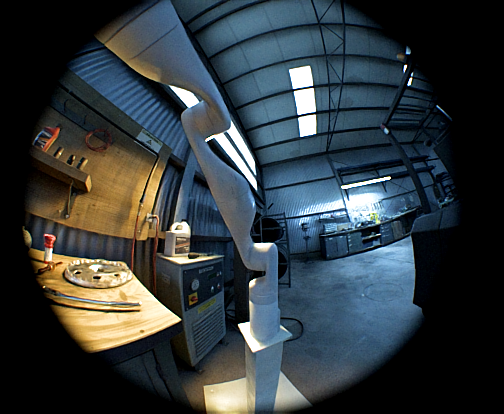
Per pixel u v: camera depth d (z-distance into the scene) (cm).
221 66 220.6
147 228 61.9
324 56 135.6
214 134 21.9
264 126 406.6
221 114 16.9
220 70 232.5
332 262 244.6
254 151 517.0
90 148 25.5
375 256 157.7
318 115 332.0
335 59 133.2
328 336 36.4
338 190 394.6
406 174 204.2
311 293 122.5
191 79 8.0
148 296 19.7
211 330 45.7
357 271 134.7
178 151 114.7
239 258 107.9
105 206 37.0
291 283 178.4
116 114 38.5
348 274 139.9
